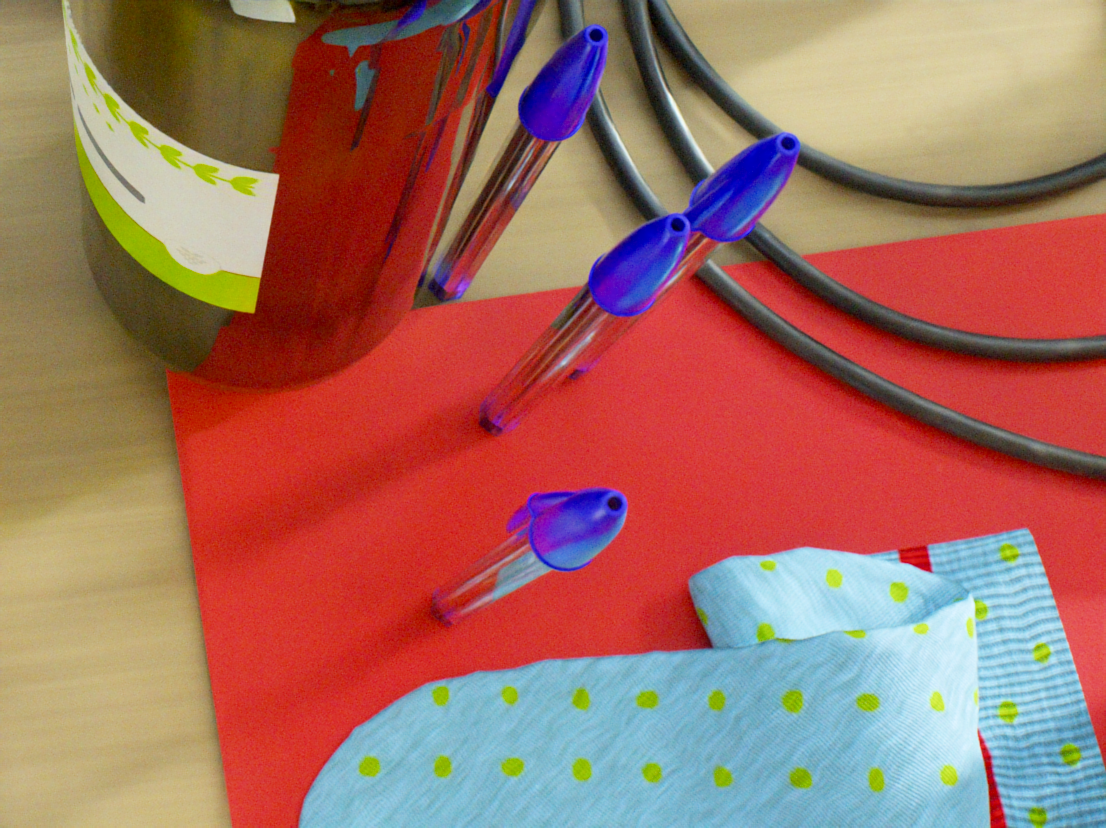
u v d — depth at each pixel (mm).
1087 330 425
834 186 437
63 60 446
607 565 408
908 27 450
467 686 398
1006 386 421
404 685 400
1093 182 434
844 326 425
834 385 421
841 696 383
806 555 402
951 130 442
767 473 414
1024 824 389
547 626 404
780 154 282
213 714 400
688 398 420
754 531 410
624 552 409
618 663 400
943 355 423
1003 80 446
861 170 433
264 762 395
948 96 444
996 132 442
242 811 392
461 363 422
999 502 413
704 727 391
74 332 426
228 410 418
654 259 284
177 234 327
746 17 450
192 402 419
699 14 451
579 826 389
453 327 424
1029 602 404
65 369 423
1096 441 417
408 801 389
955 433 414
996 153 440
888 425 418
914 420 418
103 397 421
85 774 396
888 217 435
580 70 295
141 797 395
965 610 395
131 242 351
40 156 439
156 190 313
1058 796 391
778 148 281
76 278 430
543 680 398
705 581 398
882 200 436
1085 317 426
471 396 419
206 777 396
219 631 403
